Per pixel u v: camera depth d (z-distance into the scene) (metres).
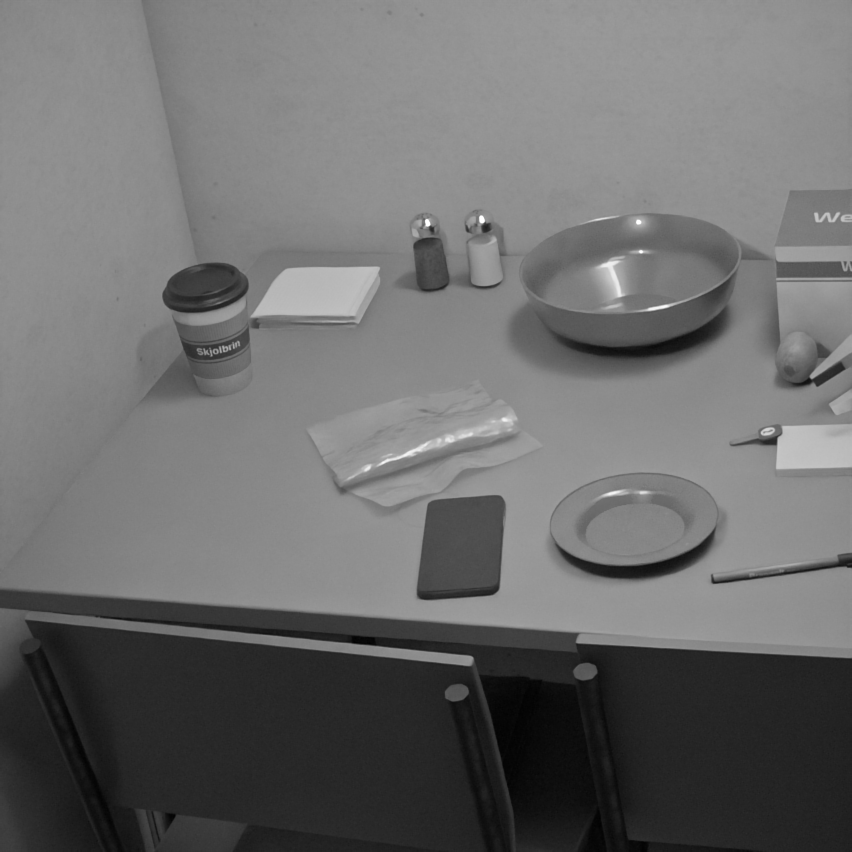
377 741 1.831
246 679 1.831
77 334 2.342
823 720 1.725
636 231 2.347
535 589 1.887
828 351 2.165
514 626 1.845
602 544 1.925
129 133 2.438
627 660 1.731
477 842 1.860
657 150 2.354
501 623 1.850
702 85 2.299
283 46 2.428
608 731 1.796
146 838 2.198
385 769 1.851
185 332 2.235
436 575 1.911
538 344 2.277
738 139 2.318
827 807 1.787
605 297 2.329
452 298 2.397
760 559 1.880
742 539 1.911
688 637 1.797
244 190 2.542
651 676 1.738
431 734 1.802
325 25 2.398
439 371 2.255
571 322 2.184
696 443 2.061
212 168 2.539
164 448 2.192
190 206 2.576
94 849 2.424
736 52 2.268
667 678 1.735
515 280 2.414
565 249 2.335
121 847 2.016
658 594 1.856
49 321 2.283
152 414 2.258
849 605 1.805
